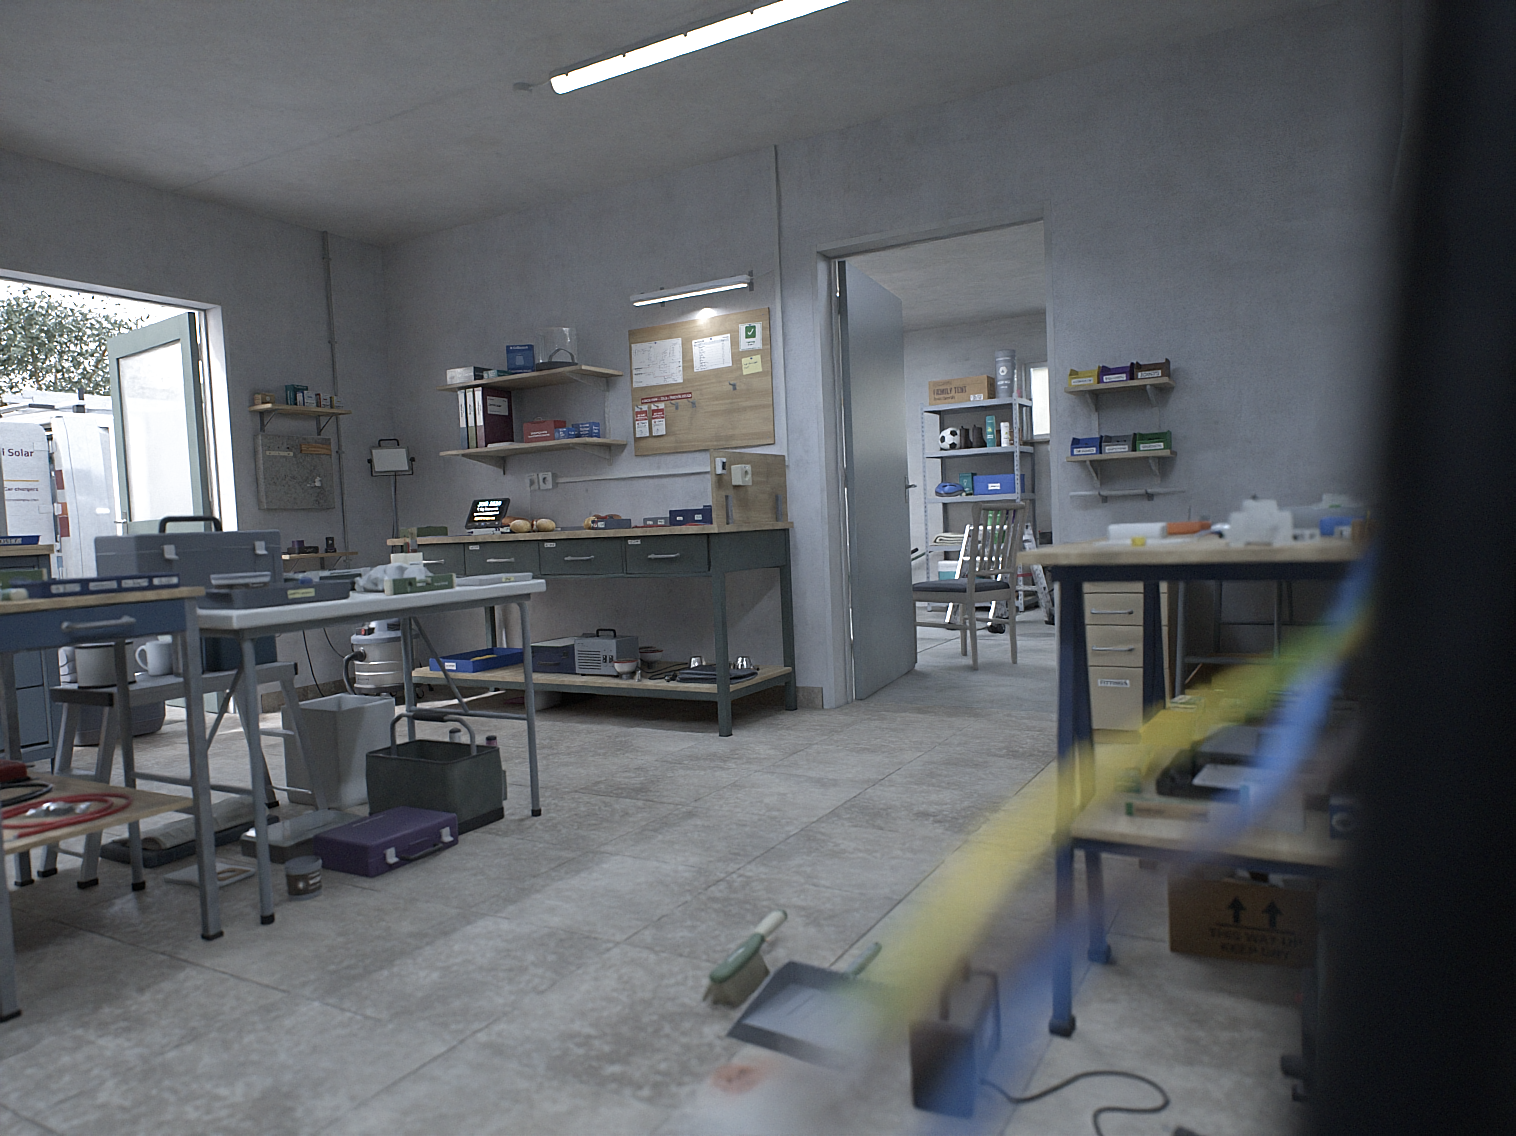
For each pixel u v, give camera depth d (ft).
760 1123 0.341
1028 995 0.581
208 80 11.940
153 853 8.980
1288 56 11.514
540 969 6.549
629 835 9.301
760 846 8.822
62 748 8.971
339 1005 6.168
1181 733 0.721
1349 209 11.326
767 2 10.612
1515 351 0.393
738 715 14.818
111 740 8.700
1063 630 5.670
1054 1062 5.182
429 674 16.110
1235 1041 5.305
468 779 9.611
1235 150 11.848
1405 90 0.452
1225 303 12.014
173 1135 4.884
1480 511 0.392
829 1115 0.364
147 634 6.862
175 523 17.351
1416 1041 0.376
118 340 18.191
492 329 17.828
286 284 17.350
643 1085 5.139
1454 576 0.390
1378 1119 0.380
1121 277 12.573
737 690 13.633
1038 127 12.942
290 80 12.034
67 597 6.493
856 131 14.177
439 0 10.381
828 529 14.854
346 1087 5.243
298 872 7.964
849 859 8.385
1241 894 6.192
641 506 16.487
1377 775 0.402
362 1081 5.294
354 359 18.534
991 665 18.506
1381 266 0.446
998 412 29.328
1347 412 11.473
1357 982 0.396
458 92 12.566
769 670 14.719
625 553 14.023
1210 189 12.008
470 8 10.567
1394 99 0.461
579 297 16.817
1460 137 0.419
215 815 9.564
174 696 9.054
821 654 15.035
